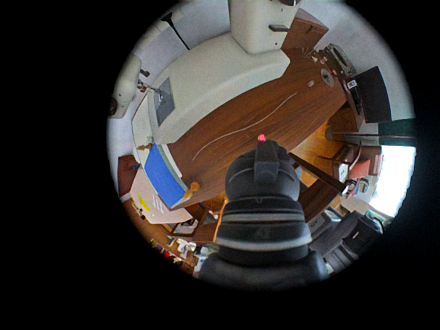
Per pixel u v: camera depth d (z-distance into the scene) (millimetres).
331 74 241
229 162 197
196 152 182
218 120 191
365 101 446
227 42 112
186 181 174
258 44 98
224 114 193
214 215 698
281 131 217
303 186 521
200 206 823
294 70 221
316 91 236
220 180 194
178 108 104
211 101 140
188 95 107
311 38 168
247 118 202
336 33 229
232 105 195
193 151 180
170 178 155
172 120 102
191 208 505
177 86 100
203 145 185
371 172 475
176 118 104
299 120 225
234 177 58
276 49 127
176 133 135
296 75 222
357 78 409
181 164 172
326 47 423
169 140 129
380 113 306
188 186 175
